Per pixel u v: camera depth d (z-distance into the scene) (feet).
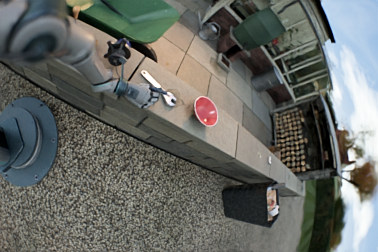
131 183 2.819
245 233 4.854
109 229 2.241
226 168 3.869
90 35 0.545
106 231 2.187
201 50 6.030
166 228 3.029
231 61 7.247
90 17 1.348
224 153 2.612
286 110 8.900
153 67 1.973
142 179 2.995
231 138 2.782
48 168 1.677
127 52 1.390
